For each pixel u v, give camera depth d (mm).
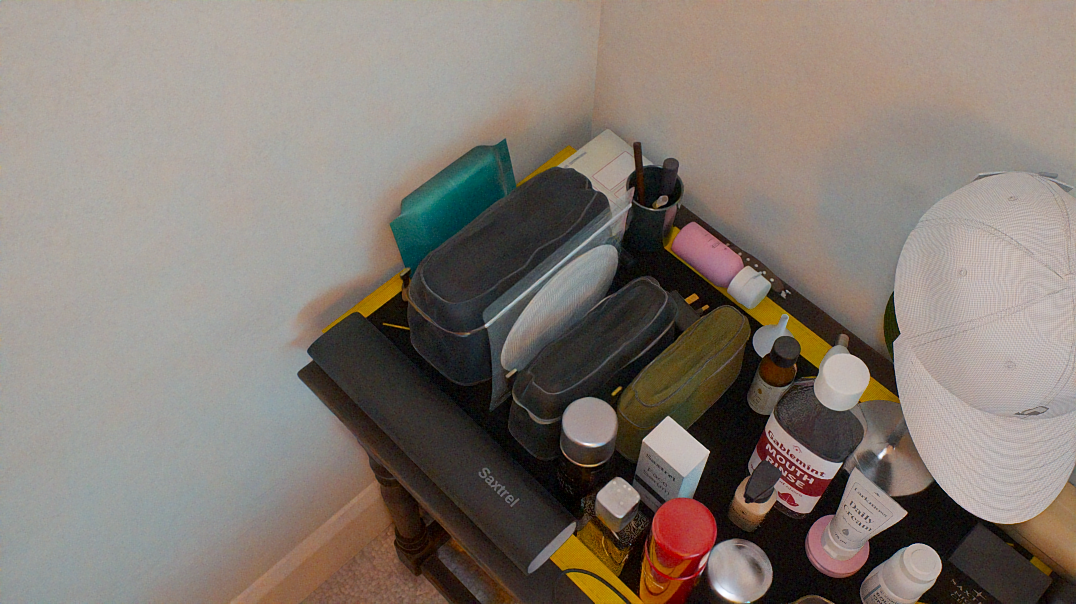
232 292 966
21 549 980
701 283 1127
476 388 1053
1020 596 866
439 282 950
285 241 976
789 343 948
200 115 794
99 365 893
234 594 1397
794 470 905
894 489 984
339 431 1317
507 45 1040
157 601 1248
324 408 1247
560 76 1157
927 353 730
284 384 1142
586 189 1026
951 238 708
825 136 988
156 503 1104
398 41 911
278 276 1004
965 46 807
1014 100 804
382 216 1072
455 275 955
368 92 926
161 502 1110
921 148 906
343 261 1072
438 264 961
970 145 864
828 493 995
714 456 1015
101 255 811
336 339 1036
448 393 1050
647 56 1118
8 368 815
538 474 1002
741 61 1011
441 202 1073
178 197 833
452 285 947
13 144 687
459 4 941
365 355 1021
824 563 941
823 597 940
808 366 1071
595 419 870
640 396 923
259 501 1277
